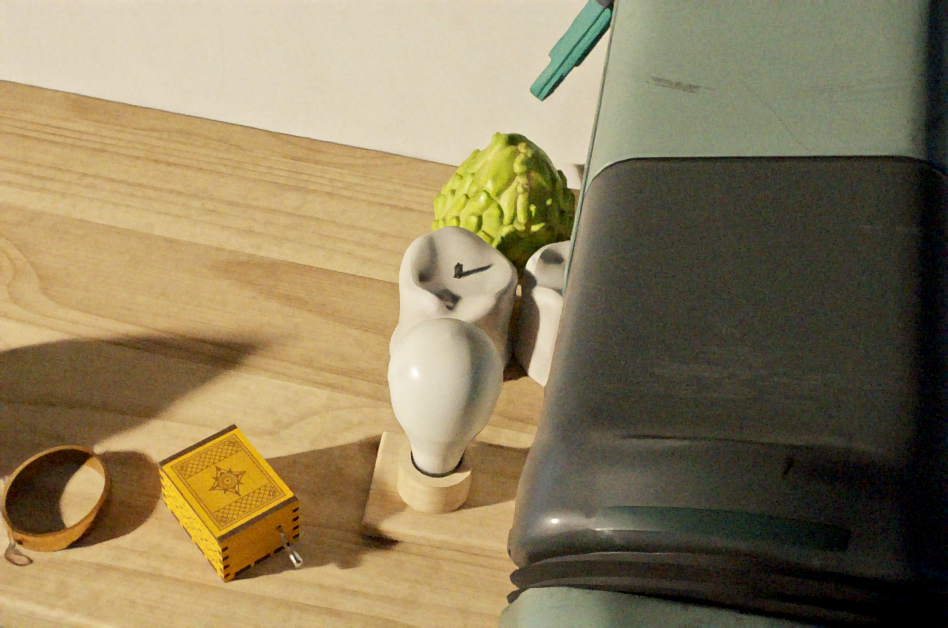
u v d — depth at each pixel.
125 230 0.853
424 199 0.891
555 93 0.859
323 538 0.690
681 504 0.208
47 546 0.670
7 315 0.793
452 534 0.681
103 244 0.842
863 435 0.212
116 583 0.664
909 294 0.223
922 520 0.204
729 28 0.263
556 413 0.234
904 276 0.225
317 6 0.855
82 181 0.886
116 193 0.879
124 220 0.860
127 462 0.719
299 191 0.890
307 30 0.870
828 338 0.223
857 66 0.249
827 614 0.200
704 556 0.209
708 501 0.207
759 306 0.230
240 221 0.865
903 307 0.222
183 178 0.893
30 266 0.824
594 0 0.723
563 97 0.860
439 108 0.891
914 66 0.246
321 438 0.738
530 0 0.813
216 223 0.862
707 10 0.266
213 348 0.783
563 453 0.227
